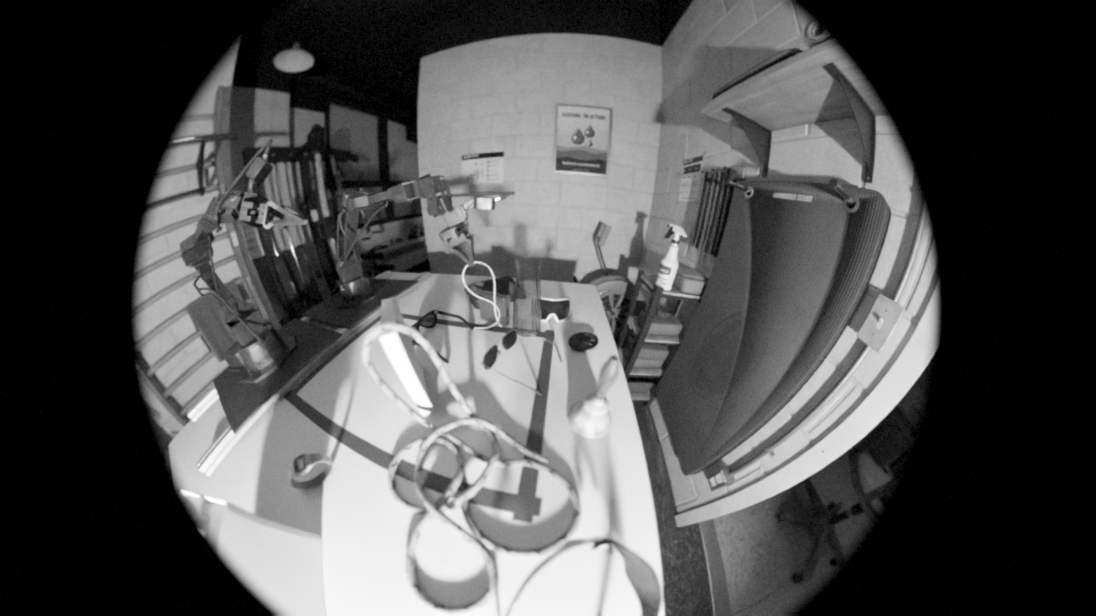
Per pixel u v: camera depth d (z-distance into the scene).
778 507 0.363
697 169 0.771
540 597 0.090
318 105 0.945
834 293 0.177
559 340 0.519
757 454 0.346
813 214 0.210
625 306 1.361
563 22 0.677
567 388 0.380
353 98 1.323
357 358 0.397
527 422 0.311
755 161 0.400
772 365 0.352
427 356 0.437
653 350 1.017
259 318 0.251
